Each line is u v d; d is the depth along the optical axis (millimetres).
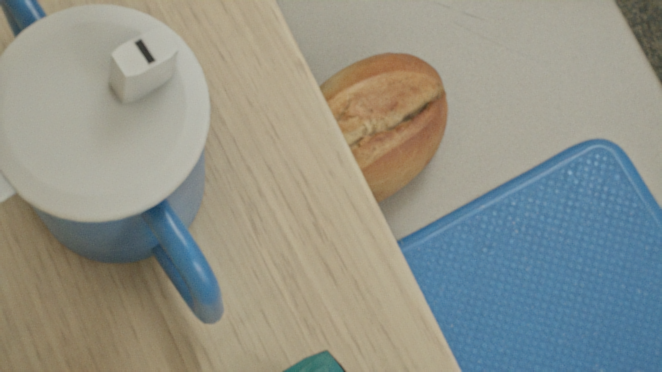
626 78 1413
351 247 750
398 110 1321
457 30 1422
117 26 669
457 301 1357
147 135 657
